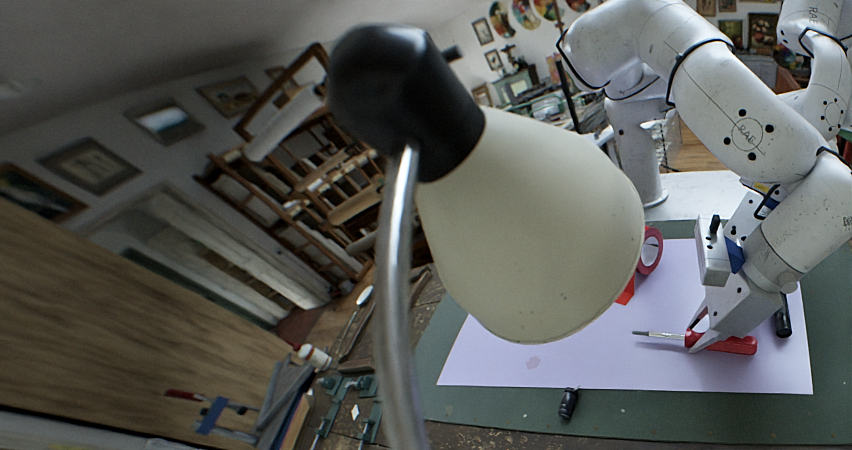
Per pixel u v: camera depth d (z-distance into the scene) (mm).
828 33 202
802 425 401
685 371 435
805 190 232
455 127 57
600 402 415
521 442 390
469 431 394
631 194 172
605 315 483
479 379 431
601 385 425
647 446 392
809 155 210
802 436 394
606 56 189
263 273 1303
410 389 51
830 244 257
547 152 100
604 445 391
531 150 92
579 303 165
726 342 424
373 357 471
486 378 431
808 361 443
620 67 213
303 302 1911
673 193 742
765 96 161
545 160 100
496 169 82
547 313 154
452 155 64
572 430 396
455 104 52
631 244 177
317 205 1022
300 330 1883
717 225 270
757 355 447
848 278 526
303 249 1505
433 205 76
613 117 478
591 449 388
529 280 129
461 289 119
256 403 449
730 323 347
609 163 143
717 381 428
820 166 221
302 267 1590
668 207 707
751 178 214
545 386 424
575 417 404
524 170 93
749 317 341
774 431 398
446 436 388
